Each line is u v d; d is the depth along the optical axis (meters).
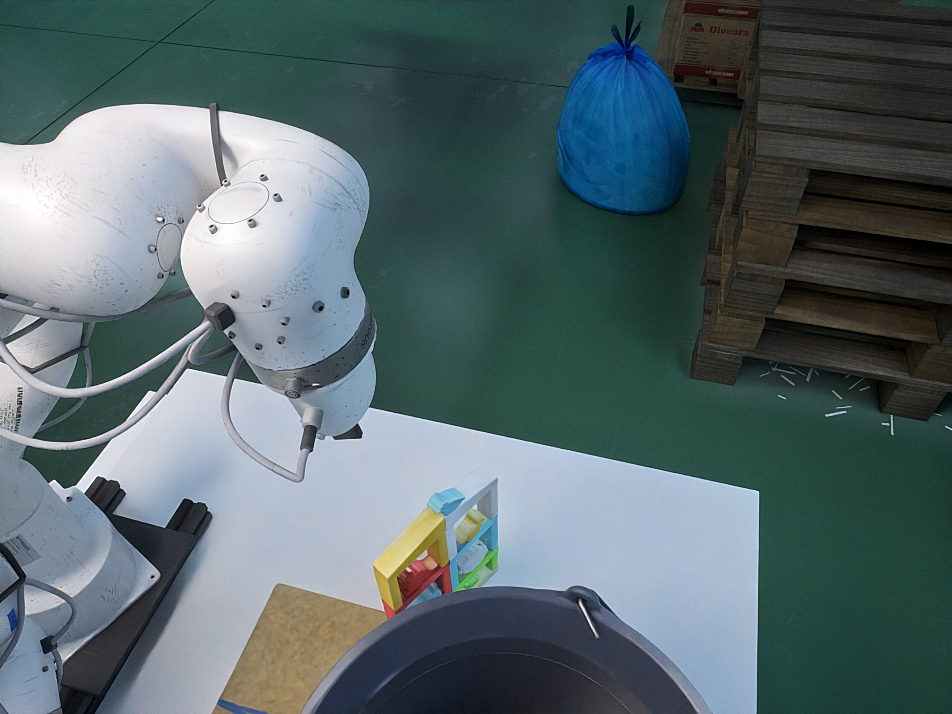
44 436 1.894
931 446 1.822
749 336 1.838
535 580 0.804
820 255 1.694
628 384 1.982
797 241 1.741
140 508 0.877
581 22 3.640
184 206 0.391
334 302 0.370
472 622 0.563
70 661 0.716
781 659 1.468
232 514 0.869
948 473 1.766
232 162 0.390
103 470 0.920
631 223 2.483
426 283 2.287
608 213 2.525
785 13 1.969
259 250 0.333
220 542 0.843
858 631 1.504
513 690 0.634
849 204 1.595
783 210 1.562
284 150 0.378
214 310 0.346
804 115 1.590
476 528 0.706
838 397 1.937
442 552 0.672
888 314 1.753
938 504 1.708
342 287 0.374
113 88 3.238
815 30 1.902
